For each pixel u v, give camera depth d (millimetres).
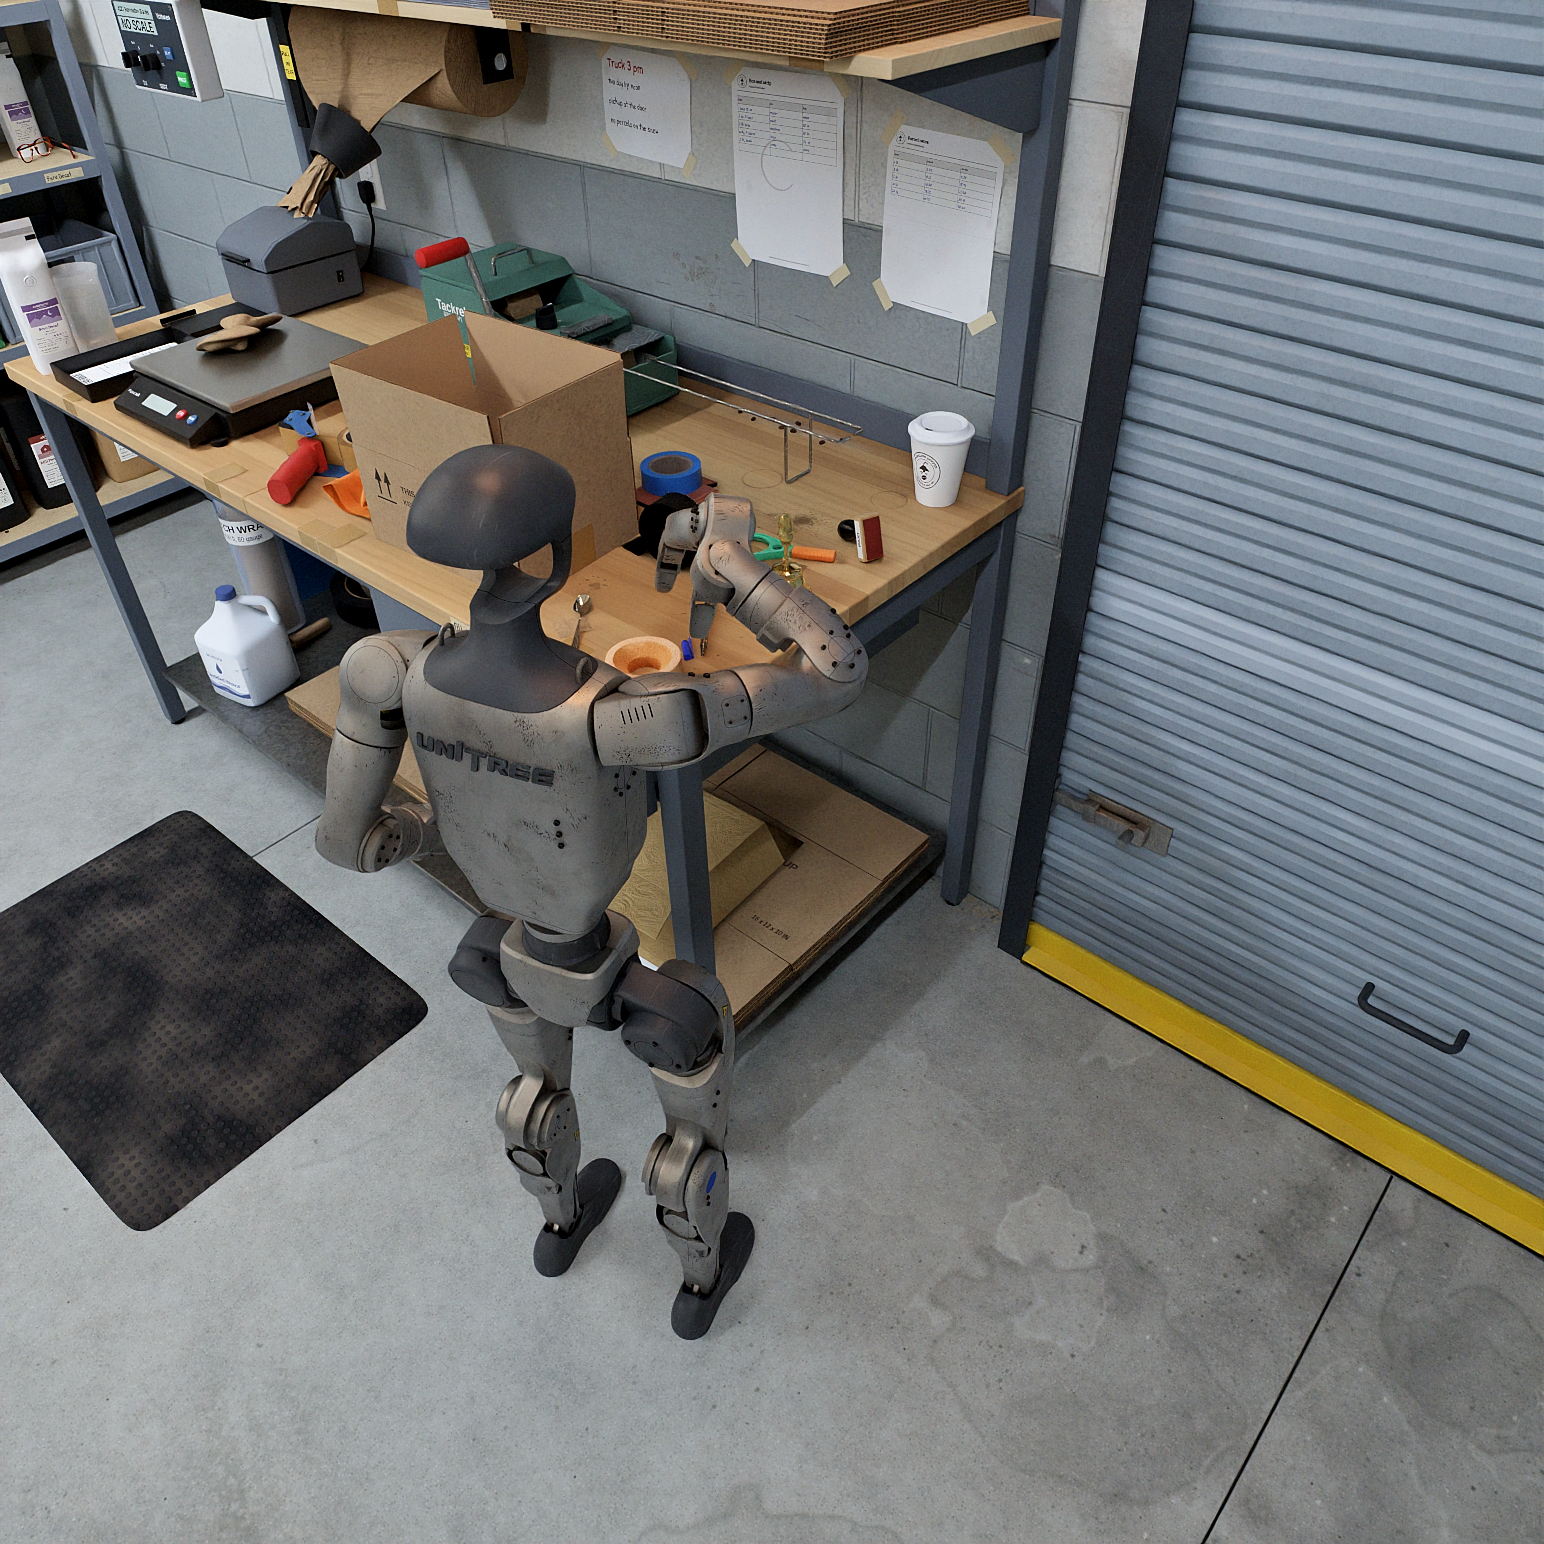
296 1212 1862
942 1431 1601
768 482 1801
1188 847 1872
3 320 3073
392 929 2322
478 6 1493
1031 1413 1616
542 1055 1508
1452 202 1193
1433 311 1260
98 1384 1657
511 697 1006
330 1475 1565
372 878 2431
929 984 2198
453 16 1525
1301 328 1357
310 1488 1553
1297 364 1381
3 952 2273
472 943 1357
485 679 1011
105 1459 1579
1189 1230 1817
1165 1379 1646
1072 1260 1785
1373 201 1241
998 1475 1556
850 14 1158
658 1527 1515
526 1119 1544
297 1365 1678
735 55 1275
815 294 1866
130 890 2398
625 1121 1984
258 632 2554
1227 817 1786
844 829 2243
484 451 936
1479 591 1382
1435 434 1319
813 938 2036
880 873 2153
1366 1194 1855
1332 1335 1687
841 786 2385
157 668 2732
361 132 1998
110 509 3486
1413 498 1370
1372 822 1634
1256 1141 1933
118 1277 1780
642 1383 1656
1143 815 1888
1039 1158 1918
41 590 3330
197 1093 2022
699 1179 1475
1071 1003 2159
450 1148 1949
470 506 902
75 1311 1739
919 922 2316
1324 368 1363
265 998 2181
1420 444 1343
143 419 1987
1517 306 1201
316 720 2544
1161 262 1426
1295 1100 1964
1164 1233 1814
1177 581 1638
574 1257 1797
